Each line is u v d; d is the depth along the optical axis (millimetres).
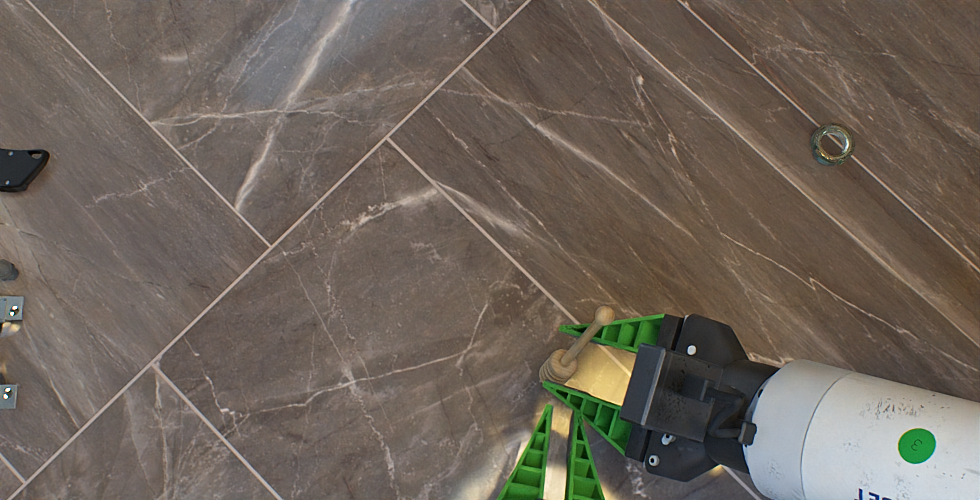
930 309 983
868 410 554
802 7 1041
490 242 992
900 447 532
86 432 955
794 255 992
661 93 1023
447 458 953
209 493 945
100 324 974
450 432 957
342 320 977
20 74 1021
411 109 1017
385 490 947
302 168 1005
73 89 1018
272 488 946
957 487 507
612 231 995
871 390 565
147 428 956
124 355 969
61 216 994
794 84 1026
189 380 965
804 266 990
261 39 1030
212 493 945
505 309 980
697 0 1042
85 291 980
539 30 1034
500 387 966
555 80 1024
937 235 997
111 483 946
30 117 1012
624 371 970
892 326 980
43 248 987
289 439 955
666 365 570
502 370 969
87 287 981
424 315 978
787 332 978
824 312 982
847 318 981
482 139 1012
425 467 951
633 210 999
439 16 1036
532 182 1004
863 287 987
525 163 1008
